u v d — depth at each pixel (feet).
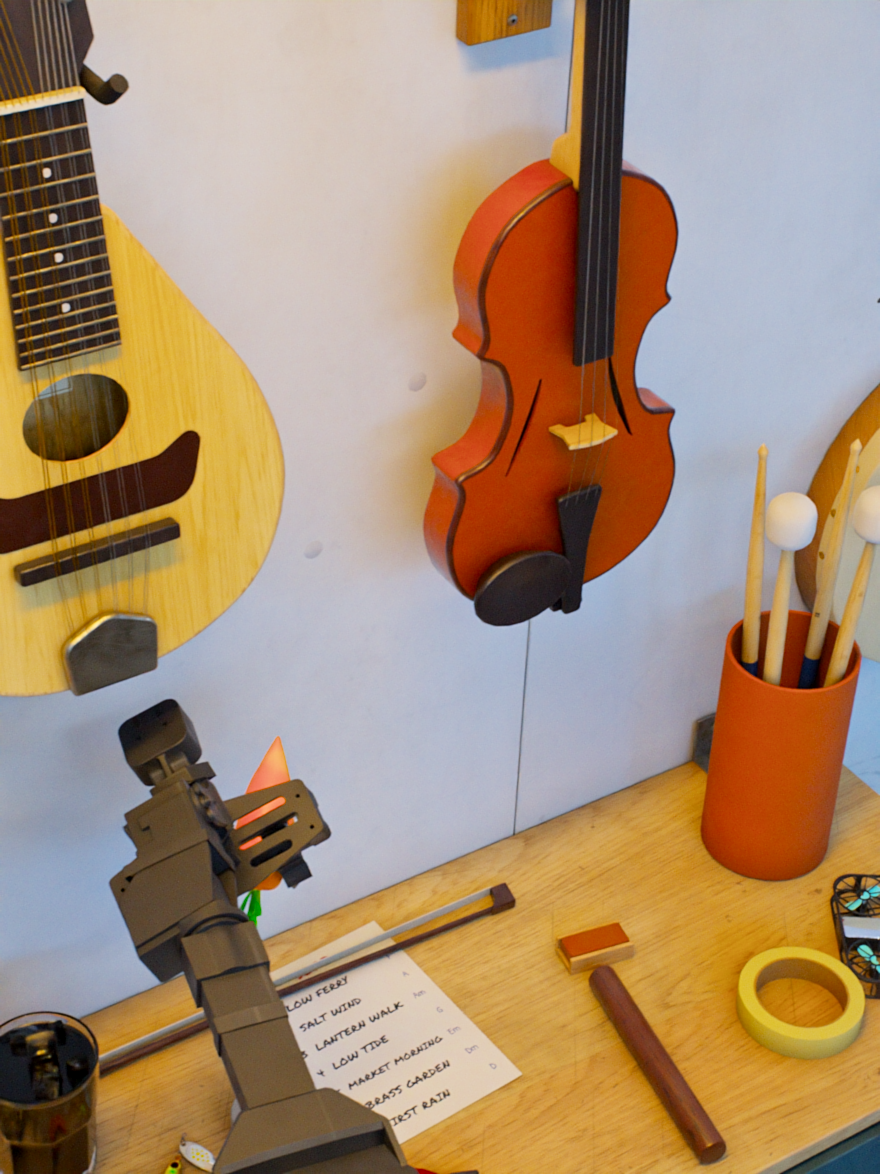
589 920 6.562
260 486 4.883
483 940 6.483
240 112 4.934
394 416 5.658
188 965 4.457
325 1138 4.134
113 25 4.658
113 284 4.487
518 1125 5.961
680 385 6.182
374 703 6.189
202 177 4.968
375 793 6.394
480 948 6.458
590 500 5.537
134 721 5.160
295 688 5.986
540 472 5.477
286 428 5.484
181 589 4.883
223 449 4.791
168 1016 6.218
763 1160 5.904
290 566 5.738
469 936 6.494
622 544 5.780
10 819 5.676
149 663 4.881
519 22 5.145
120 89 4.219
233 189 5.029
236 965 4.425
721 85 5.673
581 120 4.918
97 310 4.469
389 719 6.258
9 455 4.520
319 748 6.164
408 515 5.872
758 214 5.992
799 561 6.851
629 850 6.802
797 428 6.557
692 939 6.518
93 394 4.853
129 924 4.560
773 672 6.296
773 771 6.460
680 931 6.541
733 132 5.782
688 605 6.721
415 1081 6.062
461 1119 5.969
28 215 4.291
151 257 4.510
